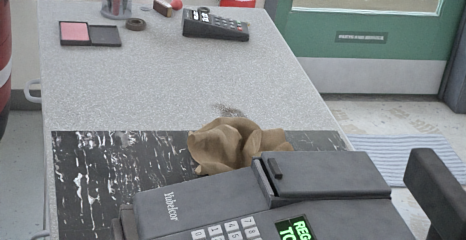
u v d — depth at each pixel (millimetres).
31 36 3306
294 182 1191
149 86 1832
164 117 1721
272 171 1199
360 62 3910
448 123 3881
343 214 1157
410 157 1058
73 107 1707
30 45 3324
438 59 4004
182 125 1703
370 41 3864
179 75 1898
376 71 3957
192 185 1242
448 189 980
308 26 3749
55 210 1398
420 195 1032
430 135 3732
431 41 3941
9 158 3142
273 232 1126
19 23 3266
